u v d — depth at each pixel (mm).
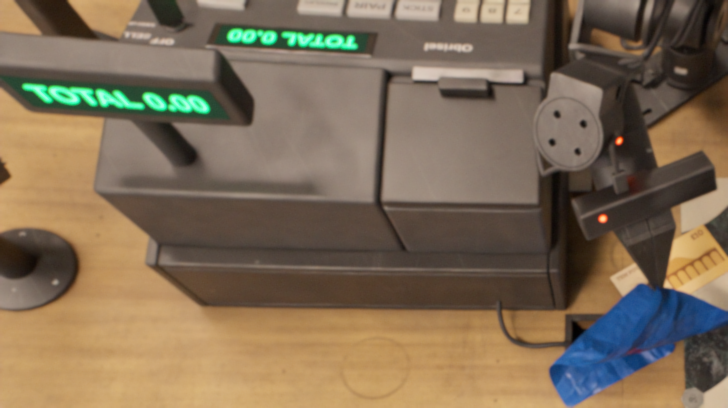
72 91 685
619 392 935
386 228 821
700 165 713
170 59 666
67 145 1021
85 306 962
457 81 797
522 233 827
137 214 809
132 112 705
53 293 959
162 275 886
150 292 968
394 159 786
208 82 667
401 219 804
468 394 934
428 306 954
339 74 814
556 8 962
